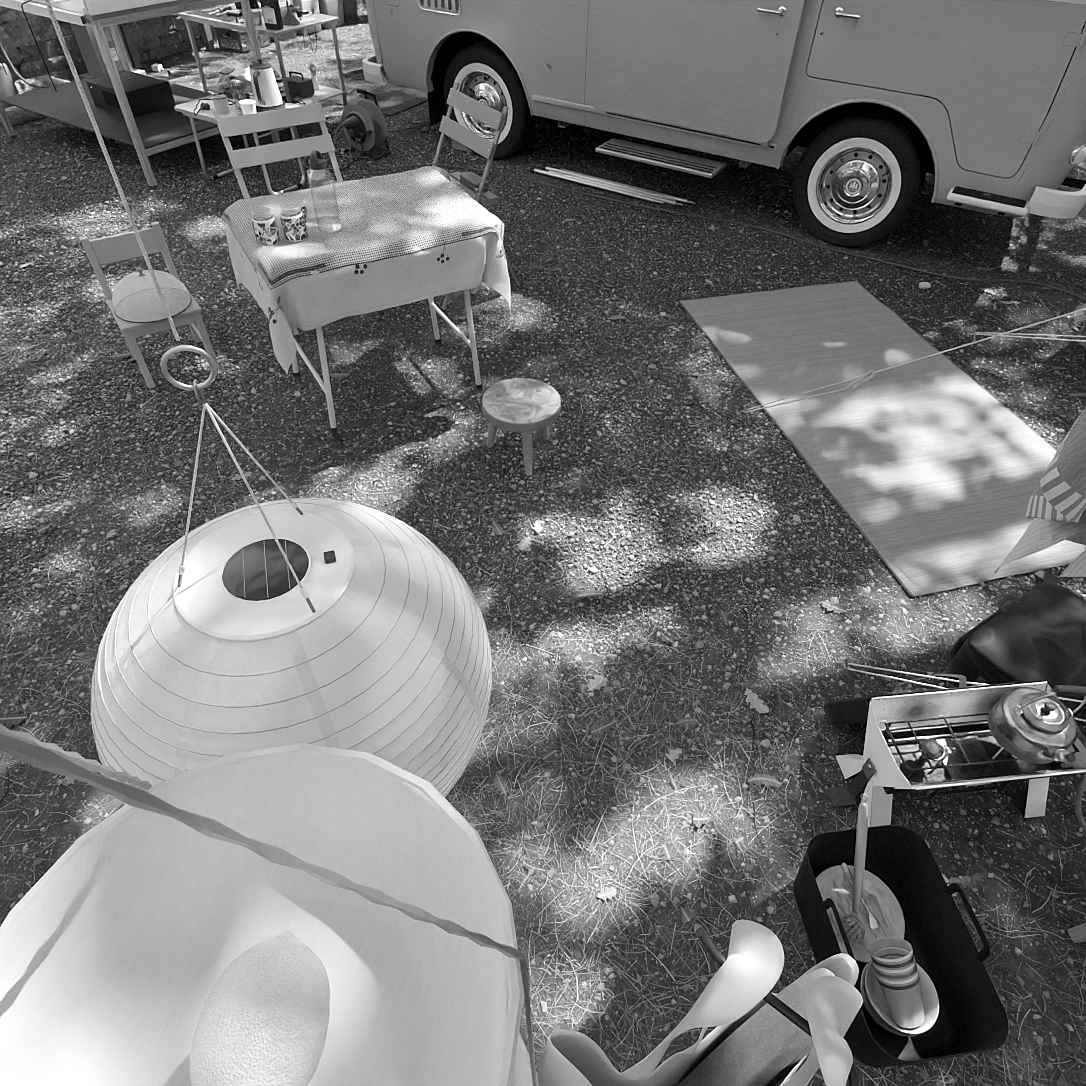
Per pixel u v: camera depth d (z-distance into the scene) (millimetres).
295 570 656
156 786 379
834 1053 517
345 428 2807
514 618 2185
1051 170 3327
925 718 1733
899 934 1561
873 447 2791
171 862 402
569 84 4213
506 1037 306
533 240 4030
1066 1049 1456
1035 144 3259
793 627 2185
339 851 433
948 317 3530
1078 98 3114
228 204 4265
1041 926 1614
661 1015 1479
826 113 3990
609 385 3064
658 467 2685
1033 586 2323
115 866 377
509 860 1687
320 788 415
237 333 3284
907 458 2749
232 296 3518
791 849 1722
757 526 2491
